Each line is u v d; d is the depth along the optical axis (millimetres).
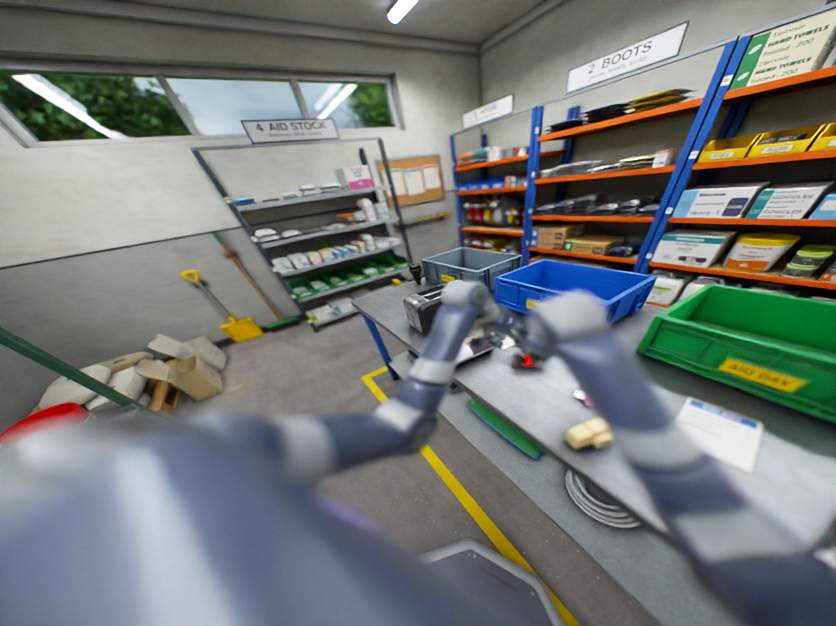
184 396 1938
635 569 687
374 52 2075
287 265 2138
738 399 546
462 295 430
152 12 1447
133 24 1458
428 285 1387
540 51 2125
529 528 957
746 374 537
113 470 89
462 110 2676
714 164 1418
